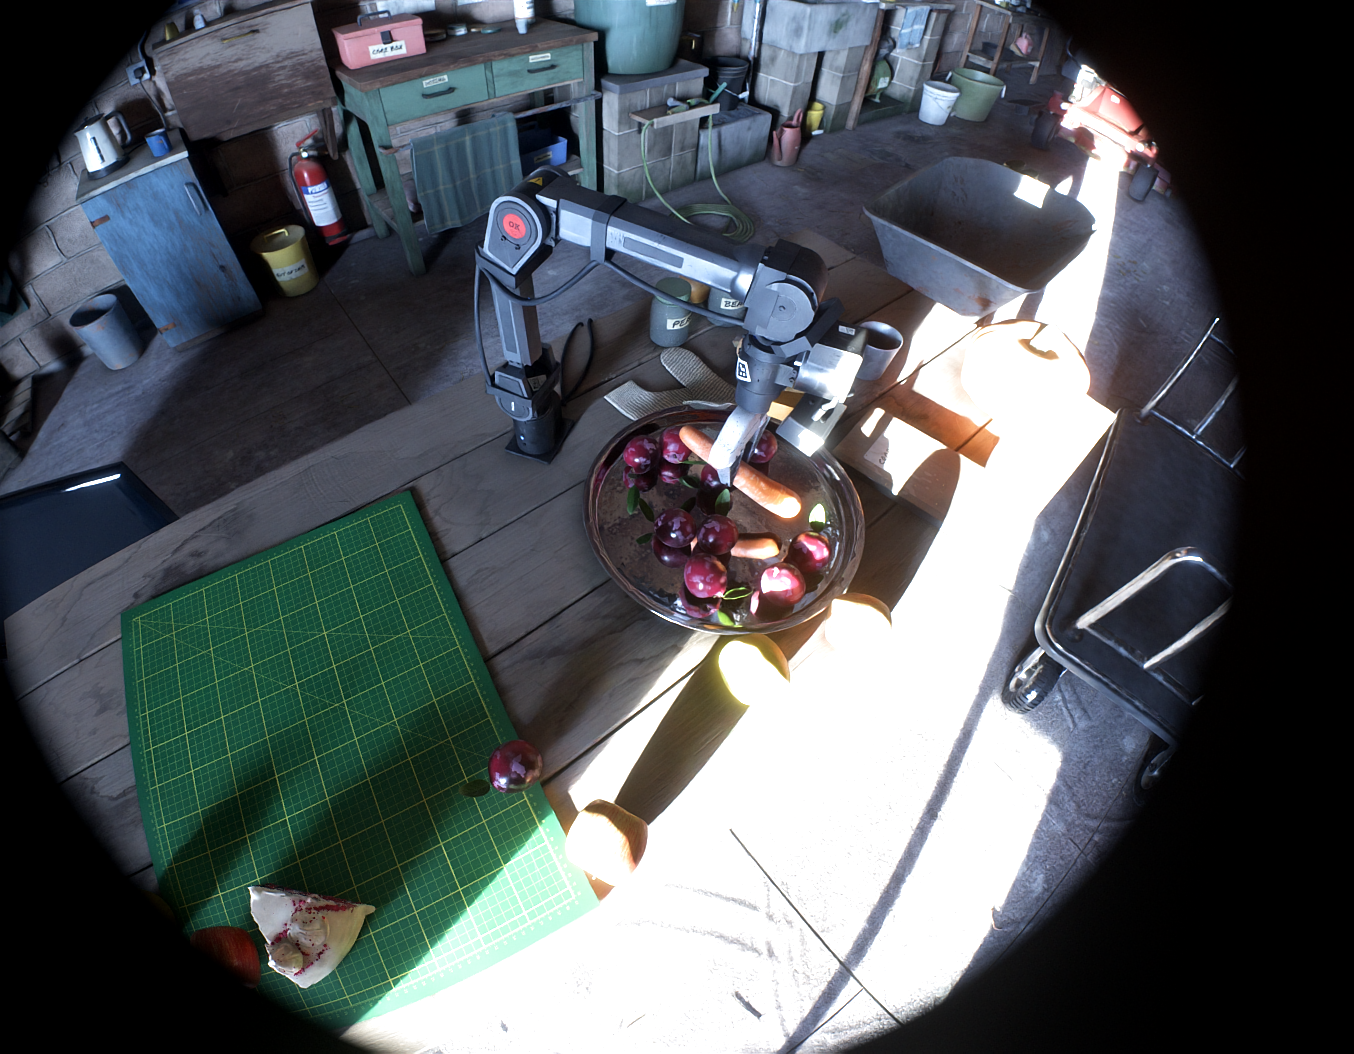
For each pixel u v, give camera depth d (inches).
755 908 42.98
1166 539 51.46
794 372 21.50
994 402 34.81
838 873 44.36
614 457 34.05
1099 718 51.02
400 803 22.46
